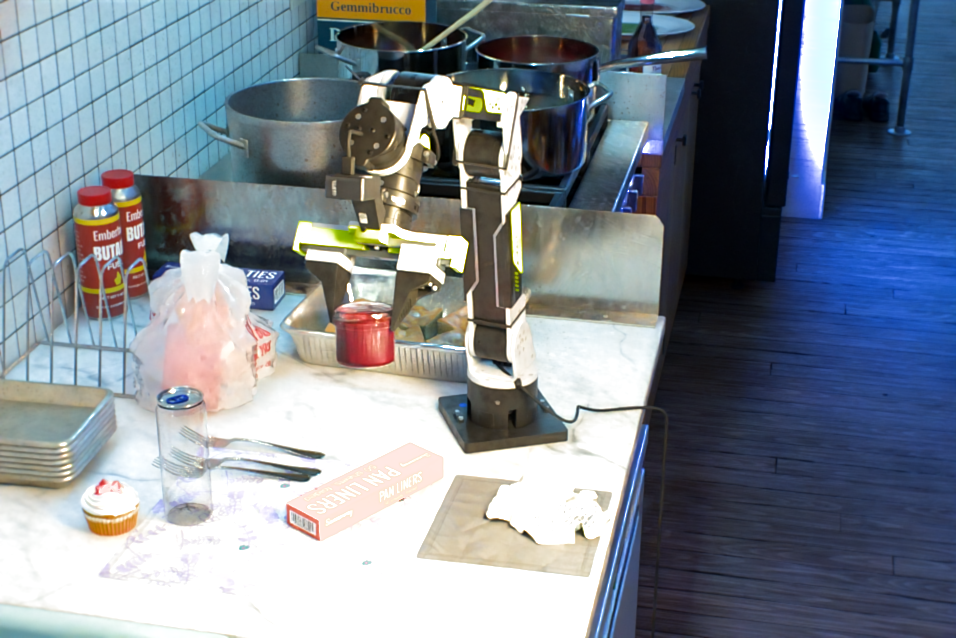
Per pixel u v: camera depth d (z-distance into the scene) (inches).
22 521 72.43
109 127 98.09
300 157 97.70
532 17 135.71
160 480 76.08
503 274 75.66
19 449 73.88
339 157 98.21
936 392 168.39
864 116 268.68
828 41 209.81
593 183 113.40
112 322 93.89
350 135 60.21
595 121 122.74
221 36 115.67
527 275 96.11
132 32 100.18
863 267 202.56
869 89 285.36
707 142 187.19
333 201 96.97
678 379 171.00
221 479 76.14
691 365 174.38
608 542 71.23
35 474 74.29
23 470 74.37
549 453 78.89
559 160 108.71
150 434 80.53
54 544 70.58
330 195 60.05
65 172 92.67
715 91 184.55
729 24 181.11
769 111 184.11
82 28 93.15
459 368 85.67
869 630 127.27
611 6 134.21
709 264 193.23
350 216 97.13
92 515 70.84
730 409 164.29
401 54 118.88
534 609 66.03
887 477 150.94
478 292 77.04
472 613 65.73
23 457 74.17
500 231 74.47
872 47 289.74
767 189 188.62
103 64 96.42
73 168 93.67
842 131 260.17
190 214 99.49
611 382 86.60
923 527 142.33
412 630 64.56
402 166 63.13
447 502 74.21
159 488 75.35
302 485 75.64
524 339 78.92
